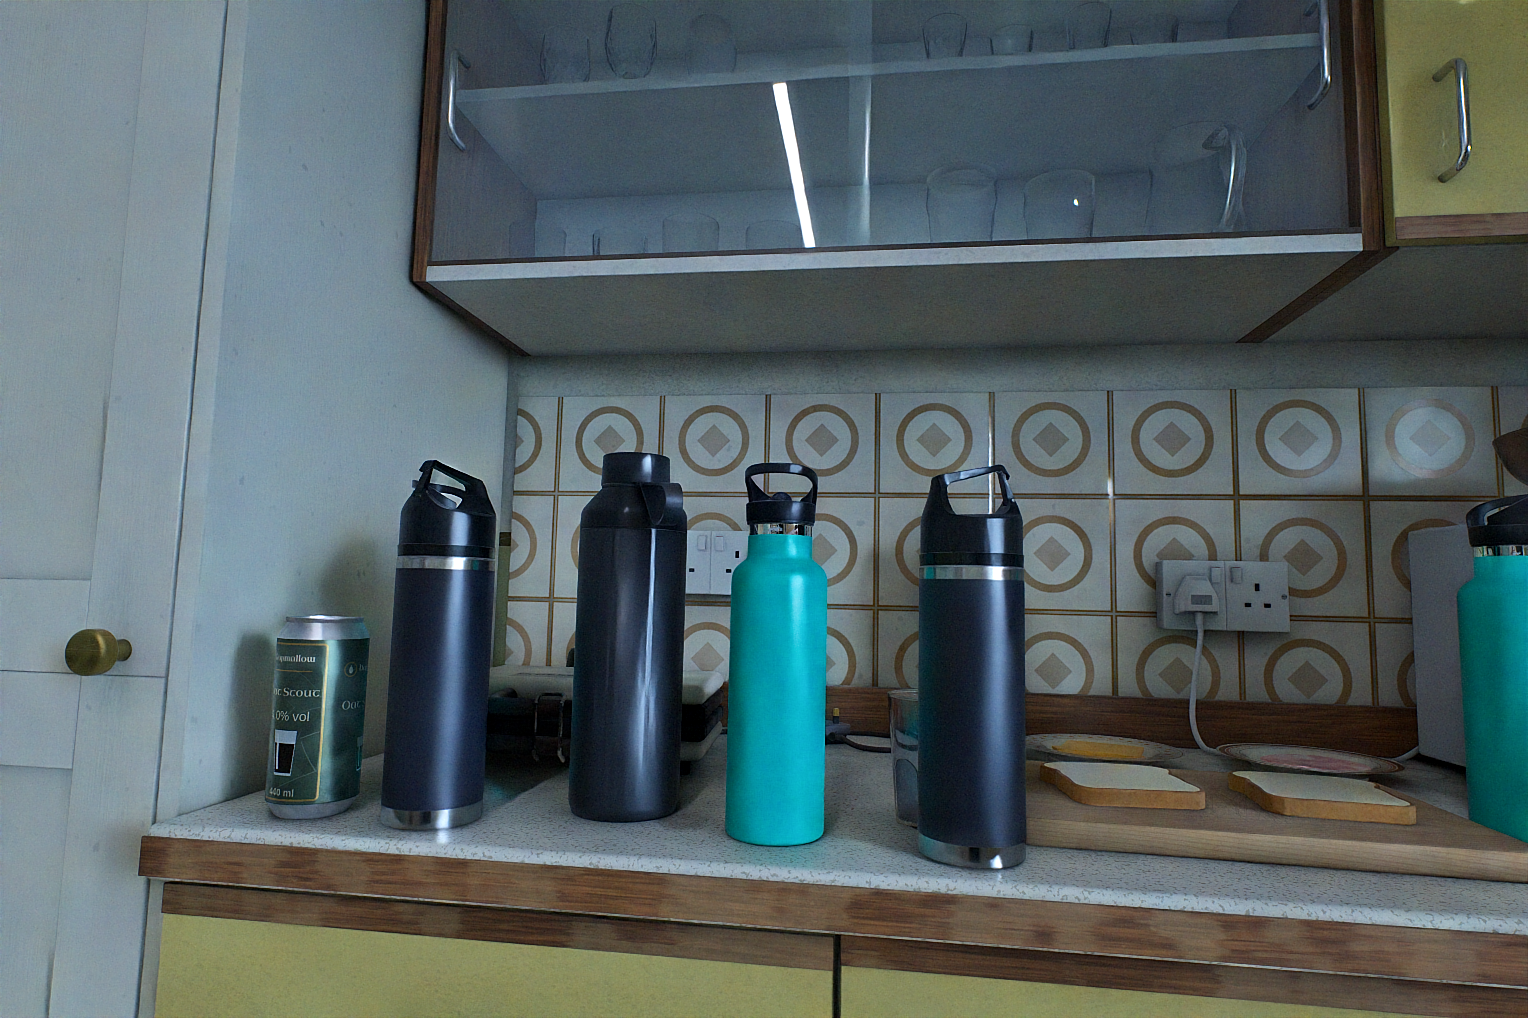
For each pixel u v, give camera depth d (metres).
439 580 0.630
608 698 0.655
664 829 0.634
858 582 1.148
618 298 1.000
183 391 0.694
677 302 1.009
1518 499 0.704
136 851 0.660
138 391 0.700
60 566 0.704
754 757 0.603
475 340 1.135
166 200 0.714
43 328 0.729
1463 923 0.492
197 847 0.607
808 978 0.560
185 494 0.686
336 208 0.843
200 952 0.623
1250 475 1.090
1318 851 0.576
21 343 0.731
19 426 0.723
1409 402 1.072
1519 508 0.665
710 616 1.173
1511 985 0.483
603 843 0.595
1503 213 0.786
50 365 0.724
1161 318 1.025
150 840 0.612
